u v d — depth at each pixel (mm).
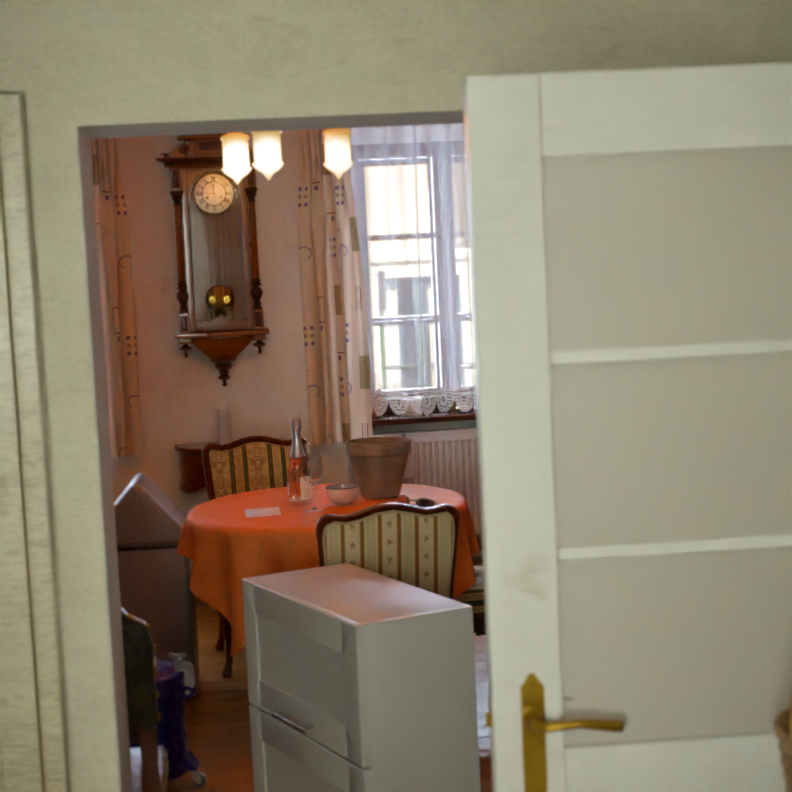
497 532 2512
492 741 2560
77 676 3395
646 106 2471
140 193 8140
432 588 5486
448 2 3359
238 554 5901
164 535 6529
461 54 3372
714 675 2579
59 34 3277
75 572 3375
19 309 3236
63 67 3283
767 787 2585
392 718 4482
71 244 3315
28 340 3243
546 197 2489
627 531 2547
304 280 8138
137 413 8117
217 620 7931
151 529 6523
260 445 7328
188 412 8264
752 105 2484
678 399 2534
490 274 2474
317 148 8056
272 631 4926
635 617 2560
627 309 2515
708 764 2574
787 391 2547
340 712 4558
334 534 5360
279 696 4906
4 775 3294
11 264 3226
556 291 2503
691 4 3417
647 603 2560
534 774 2550
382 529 5394
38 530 3279
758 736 2576
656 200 2503
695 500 2551
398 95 3365
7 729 3287
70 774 3412
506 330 2484
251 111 3333
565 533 2539
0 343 3217
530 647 2533
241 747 5966
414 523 5417
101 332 3708
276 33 3325
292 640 4802
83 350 3336
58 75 3283
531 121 2458
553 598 2528
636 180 2498
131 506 6509
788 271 2530
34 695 3287
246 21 3316
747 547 2556
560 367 2514
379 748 4470
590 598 2552
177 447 8141
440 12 3359
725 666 2580
